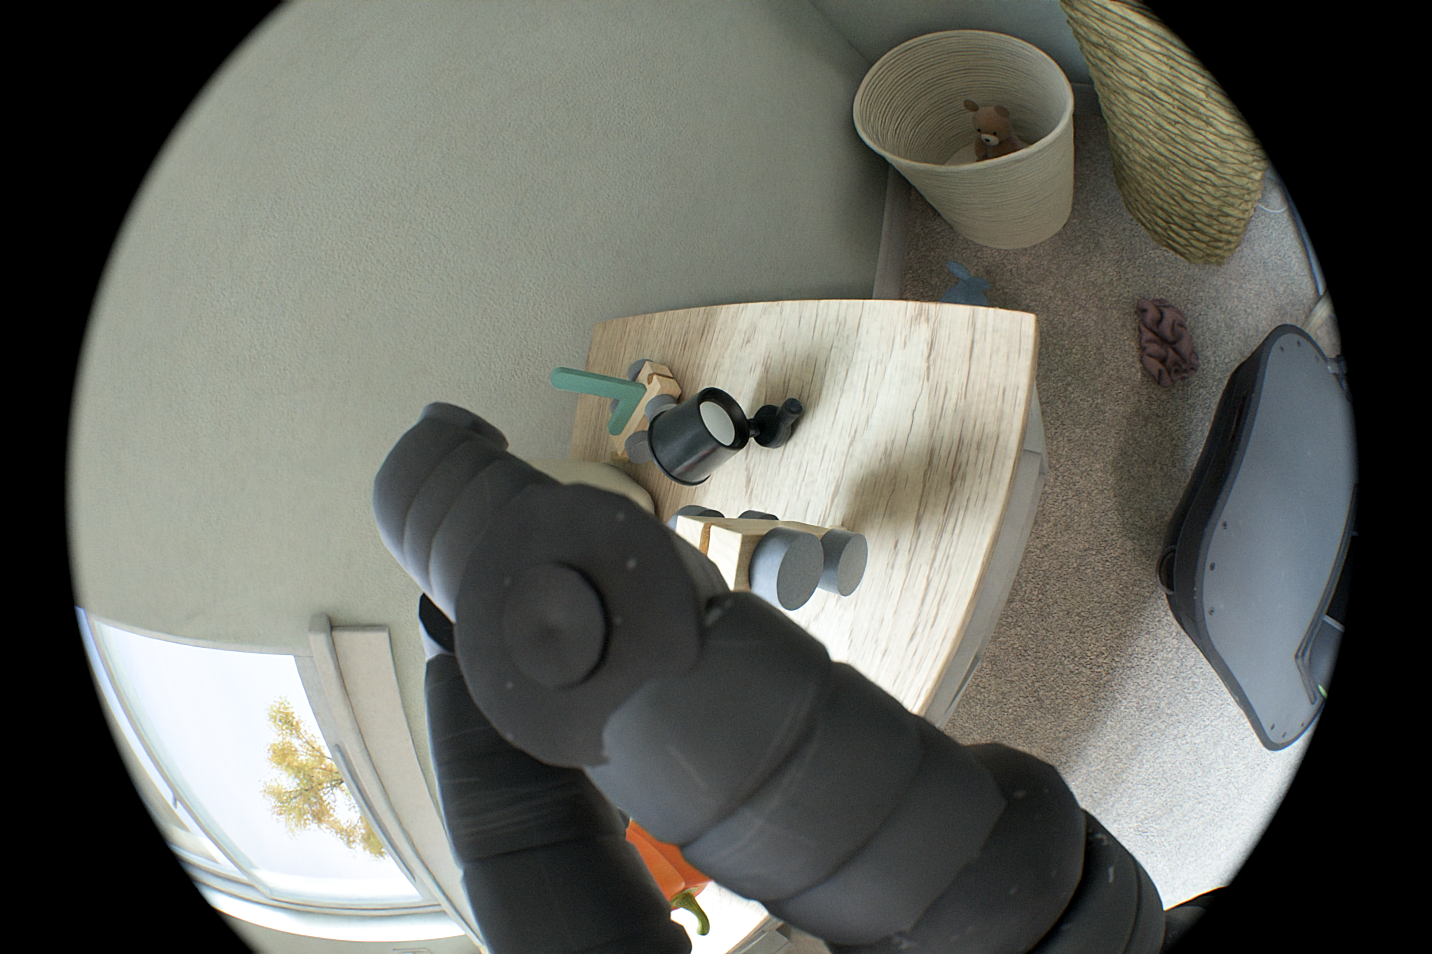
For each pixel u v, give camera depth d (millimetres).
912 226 698
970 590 125
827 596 172
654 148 353
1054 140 251
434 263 265
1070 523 492
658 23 271
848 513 167
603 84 283
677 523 125
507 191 281
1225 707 168
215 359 136
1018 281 542
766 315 205
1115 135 202
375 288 236
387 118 168
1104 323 423
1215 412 247
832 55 447
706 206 422
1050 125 330
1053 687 475
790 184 491
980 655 543
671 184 384
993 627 533
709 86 355
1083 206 400
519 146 267
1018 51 224
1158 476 364
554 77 248
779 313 198
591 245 356
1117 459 426
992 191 388
